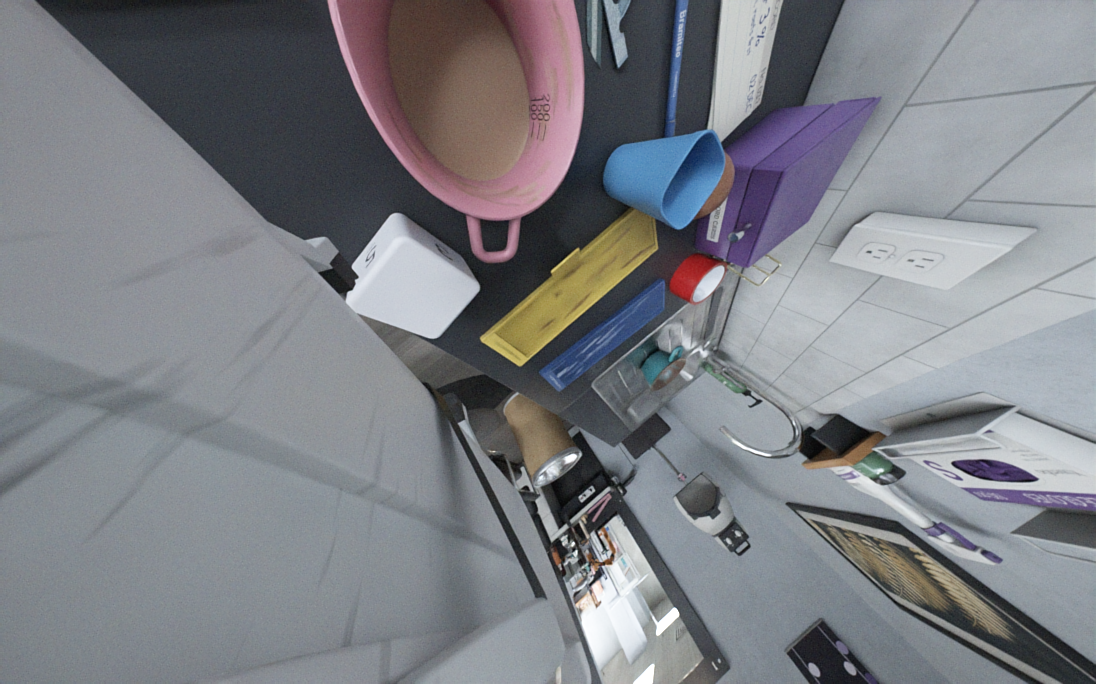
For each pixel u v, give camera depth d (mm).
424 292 175
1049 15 239
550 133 182
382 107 127
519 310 302
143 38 121
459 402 140
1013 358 390
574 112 165
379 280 156
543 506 2572
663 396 1090
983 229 316
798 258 499
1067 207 284
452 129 171
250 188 154
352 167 168
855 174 366
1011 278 335
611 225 309
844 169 371
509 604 70
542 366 425
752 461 1649
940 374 467
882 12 284
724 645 1935
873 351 515
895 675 1681
